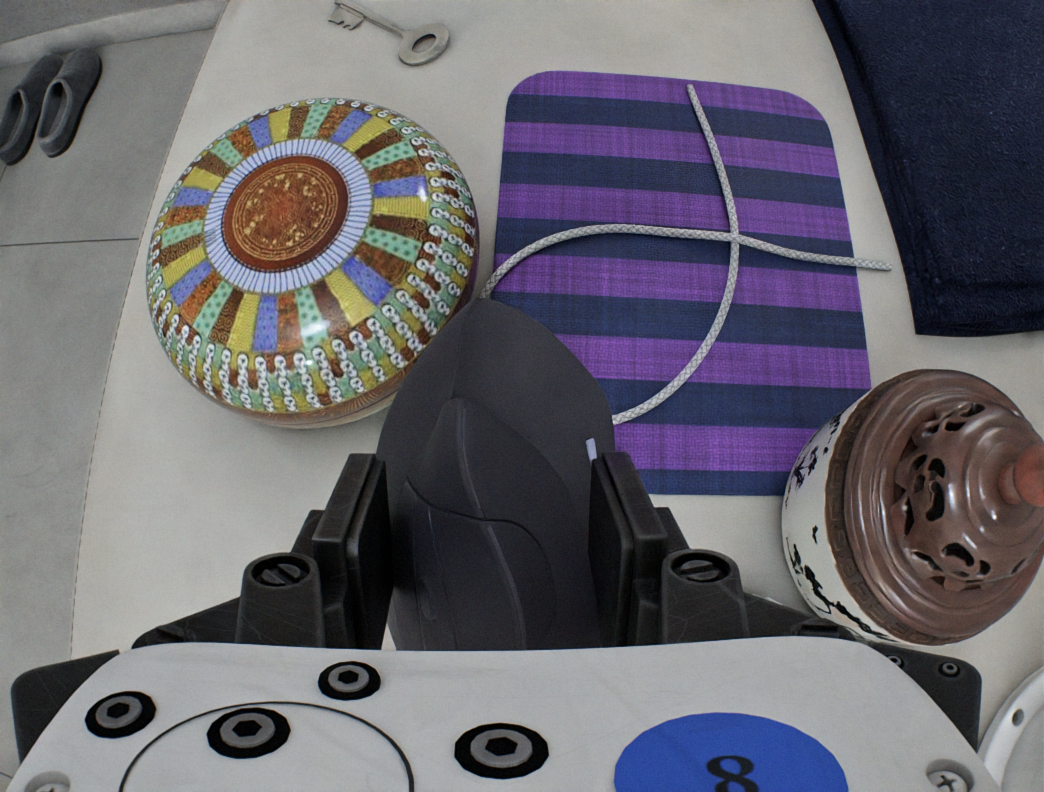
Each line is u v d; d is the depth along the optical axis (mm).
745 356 338
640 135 381
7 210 1113
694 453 323
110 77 1216
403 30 405
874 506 235
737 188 370
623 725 63
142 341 349
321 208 273
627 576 117
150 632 93
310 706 64
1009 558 204
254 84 403
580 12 416
